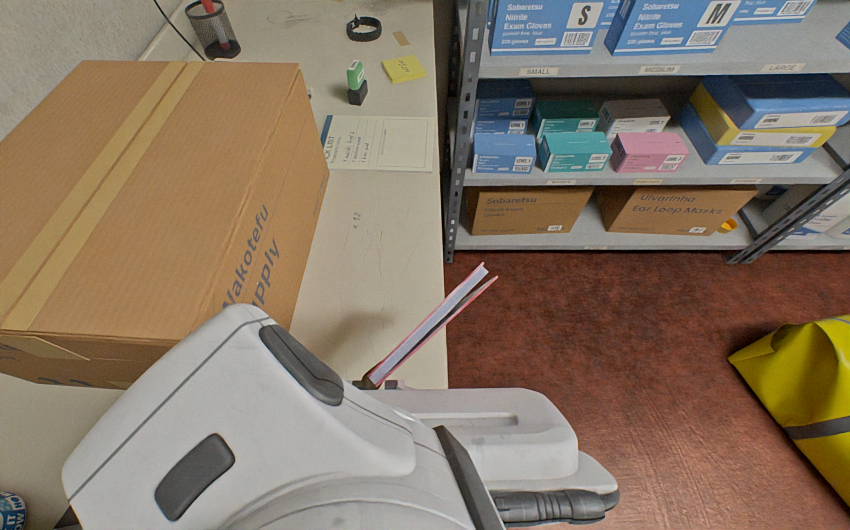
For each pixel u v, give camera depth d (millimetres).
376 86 792
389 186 631
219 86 459
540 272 1564
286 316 478
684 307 1459
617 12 853
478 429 169
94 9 650
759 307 1450
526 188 1304
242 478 89
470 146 1269
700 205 1340
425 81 797
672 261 1575
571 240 1492
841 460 1041
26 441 427
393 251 558
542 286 1528
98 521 93
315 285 529
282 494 86
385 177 643
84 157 394
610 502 144
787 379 1173
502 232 1499
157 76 475
